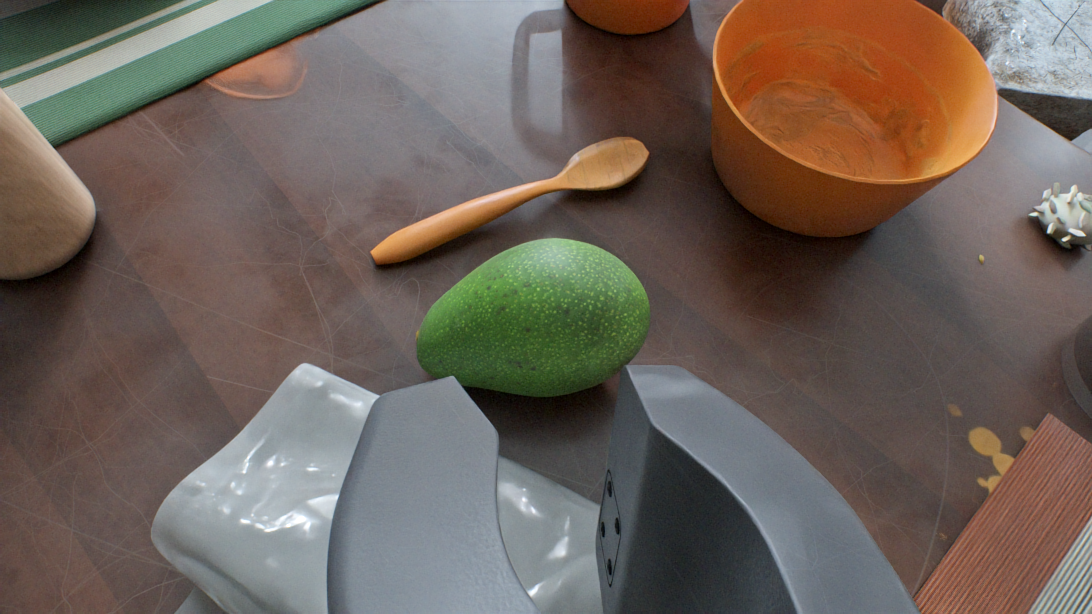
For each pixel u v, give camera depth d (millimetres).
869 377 296
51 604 243
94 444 270
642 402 139
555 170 341
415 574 97
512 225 325
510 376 252
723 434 129
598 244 322
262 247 314
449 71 369
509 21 388
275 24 377
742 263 320
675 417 134
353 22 382
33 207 274
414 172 337
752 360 298
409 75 366
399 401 138
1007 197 345
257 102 353
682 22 393
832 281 318
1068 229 325
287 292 304
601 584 179
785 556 103
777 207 308
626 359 254
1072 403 295
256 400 281
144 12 377
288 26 376
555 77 370
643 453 138
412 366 290
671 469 129
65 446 269
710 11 398
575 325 240
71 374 282
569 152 347
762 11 326
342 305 302
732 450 124
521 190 321
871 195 279
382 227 321
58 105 345
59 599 244
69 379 281
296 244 315
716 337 302
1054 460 281
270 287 304
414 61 371
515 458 274
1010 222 338
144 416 276
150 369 285
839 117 360
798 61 353
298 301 302
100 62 359
